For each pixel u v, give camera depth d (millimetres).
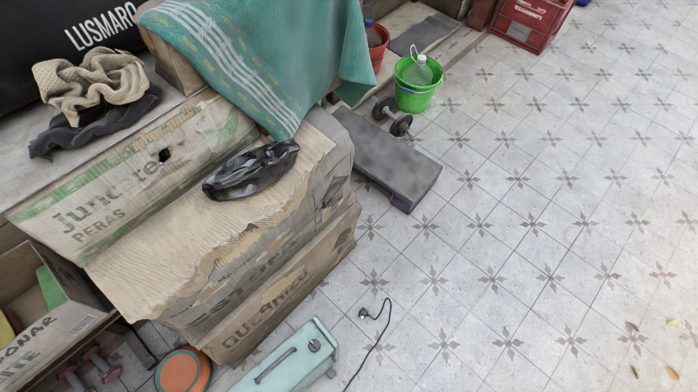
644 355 1563
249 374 1113
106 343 1508
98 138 643
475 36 2654
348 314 1605
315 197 1032
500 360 1531
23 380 1046
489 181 1999
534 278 1722
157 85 674
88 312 1078
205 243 812
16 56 565
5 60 557
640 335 1605
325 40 851
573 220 1892
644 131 2233
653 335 1607
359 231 1814
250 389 1092
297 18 749
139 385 1434
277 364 1092
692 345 1591
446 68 2463
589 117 2277
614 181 2030
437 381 1481
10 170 603
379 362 1510
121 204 717
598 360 1545
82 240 708
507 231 1845
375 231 1817
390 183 1789
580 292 1695
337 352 1257
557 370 1519
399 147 1907
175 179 790
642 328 1621
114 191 691
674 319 1638
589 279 1730
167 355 1383
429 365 1511
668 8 2935
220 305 1014
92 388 1384
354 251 1758
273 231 948
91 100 583
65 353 1109
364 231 1815
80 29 604
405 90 2033
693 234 1876
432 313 1620
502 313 1632
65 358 1124
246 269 976
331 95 2124
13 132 651
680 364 1549
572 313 1644
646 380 1512
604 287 1712
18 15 541
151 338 1524
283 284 1264
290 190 919
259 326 1309
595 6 2911
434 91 2128
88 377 1442
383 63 2390
